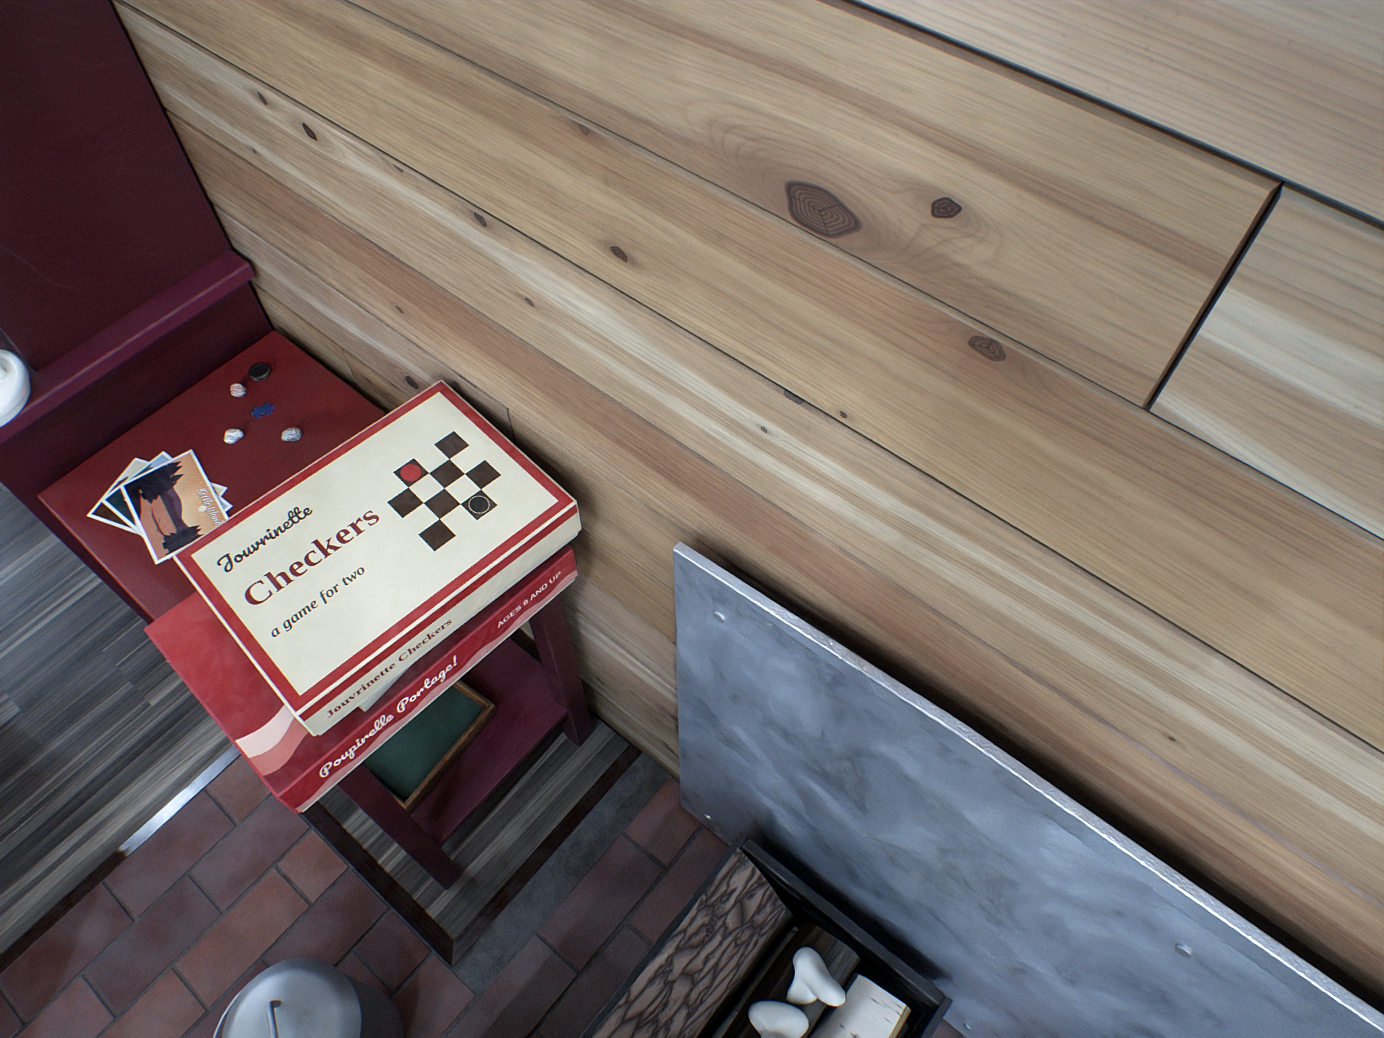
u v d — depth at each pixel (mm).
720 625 906
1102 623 593
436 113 708
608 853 1537
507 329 880
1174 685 586
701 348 685
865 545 717
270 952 1442
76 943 1441
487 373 974
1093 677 637
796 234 545
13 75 930
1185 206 381
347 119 806
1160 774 660
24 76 939
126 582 1109
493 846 1552
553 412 931
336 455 993
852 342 575
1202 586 516
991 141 420
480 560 921
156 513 1162
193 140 1090
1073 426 503
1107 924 786
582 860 1532
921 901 1065
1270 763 574
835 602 810
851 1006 1114
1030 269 452
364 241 956
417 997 1411
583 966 1439
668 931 1192
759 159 521
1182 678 577
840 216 511
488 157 702
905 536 674
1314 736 533
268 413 1256
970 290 486
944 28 397
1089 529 546
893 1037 1101
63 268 1083
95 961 1429
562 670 1388
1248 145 348
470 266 838
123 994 1402
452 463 988
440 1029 1386
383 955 1444
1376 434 389
